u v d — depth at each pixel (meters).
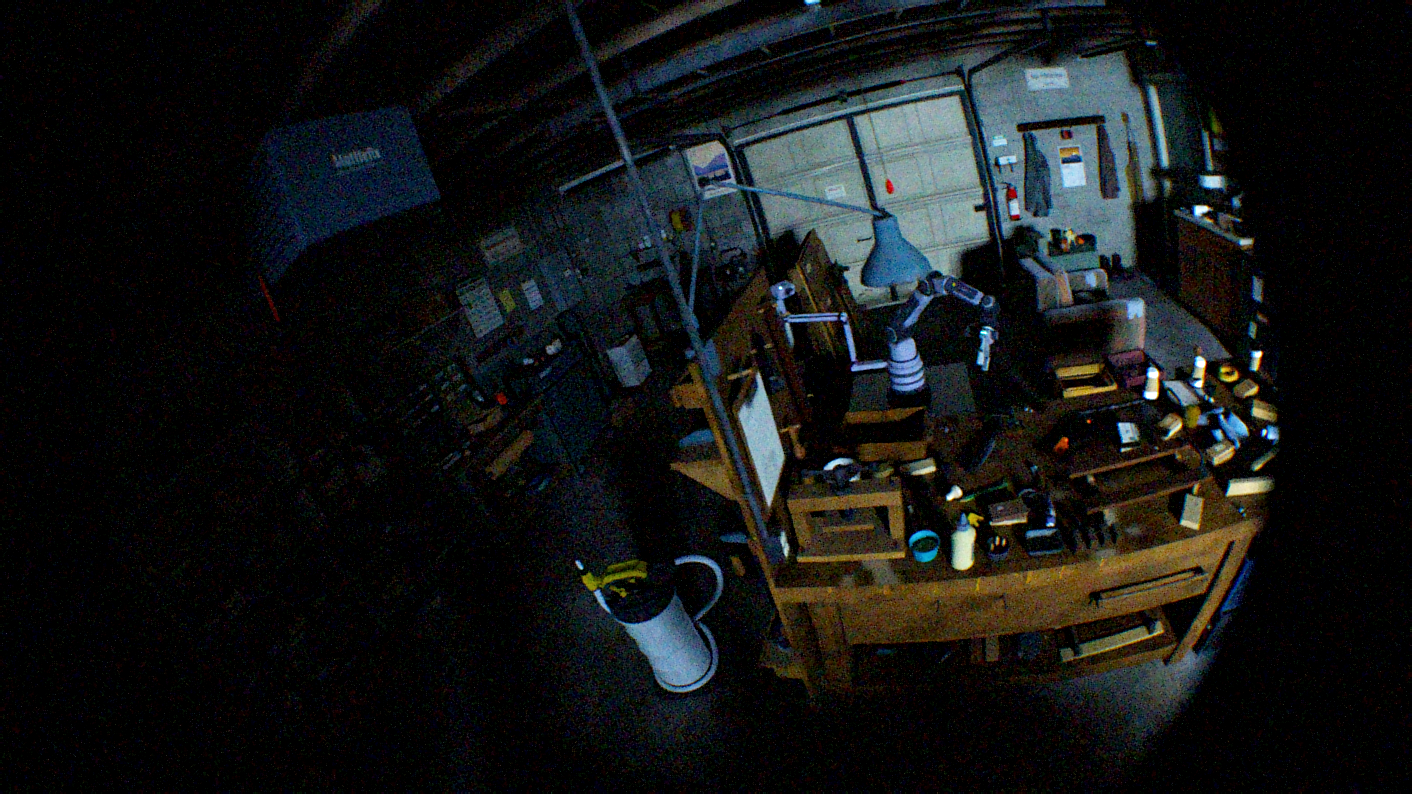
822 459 1.655
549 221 4.745
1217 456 0.778
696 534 2.867
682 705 1.826
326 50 0.698
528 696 2.076
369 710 1.953
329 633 1.895
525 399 3.468
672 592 1.749
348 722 1.801
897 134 4.071
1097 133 3.191
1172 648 0.931
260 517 1.984
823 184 4.603
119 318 1.179
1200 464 0.779
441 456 3.001
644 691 1.950
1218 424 0.856
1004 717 1.221
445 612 2.642
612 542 3.064
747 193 4.949
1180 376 1.153
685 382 1.059
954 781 1.102
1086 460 1.051
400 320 3.091
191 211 1.041
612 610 1.713
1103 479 1.016
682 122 4.472
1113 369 2.318
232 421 1.912
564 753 1.721
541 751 1.751
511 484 3.775
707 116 4.701
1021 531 1.031
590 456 4.281
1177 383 1.119
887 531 1.217
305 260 0.897
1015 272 4.291
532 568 3.066
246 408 1.740
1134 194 3.262
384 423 2.852
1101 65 2.795
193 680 1.237
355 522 2.504
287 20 0.588
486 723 1.954
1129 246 3.566
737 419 1.035
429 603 2.545
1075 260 2.809
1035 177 3.603
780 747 1.504
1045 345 2.521
